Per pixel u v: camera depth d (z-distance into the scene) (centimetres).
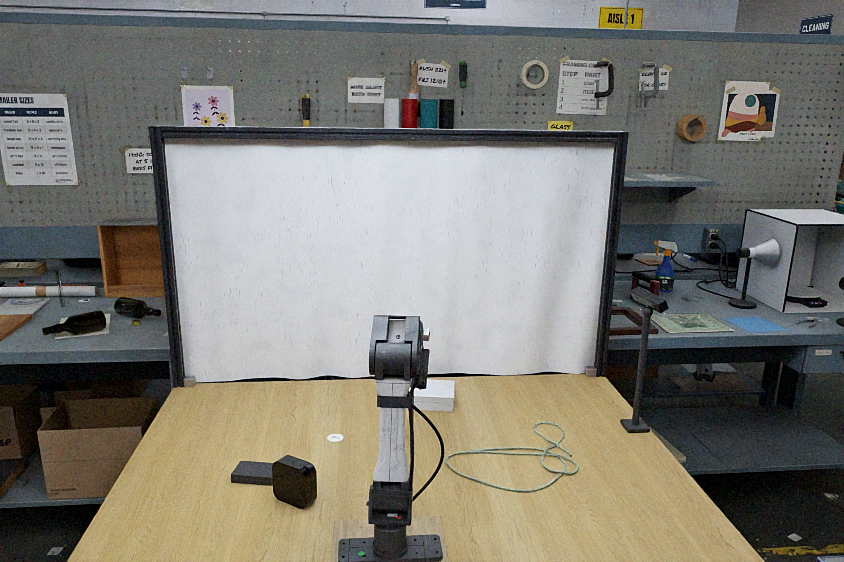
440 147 199.7
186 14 844.0
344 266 207.3
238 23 271.4
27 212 283.0
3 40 264.4
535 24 891.1
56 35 265.8
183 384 206.9
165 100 276.6
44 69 268.7
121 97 274.5
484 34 282.5
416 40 280.4
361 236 204.2
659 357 330.2
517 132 195.4
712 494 310.5
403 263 208.5
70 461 253.5
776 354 273.5
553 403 200.6
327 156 196.7
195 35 271.1
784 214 289.1
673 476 163.4
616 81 293.7
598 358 217.9
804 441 308.0
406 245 207.1
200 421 186.2
